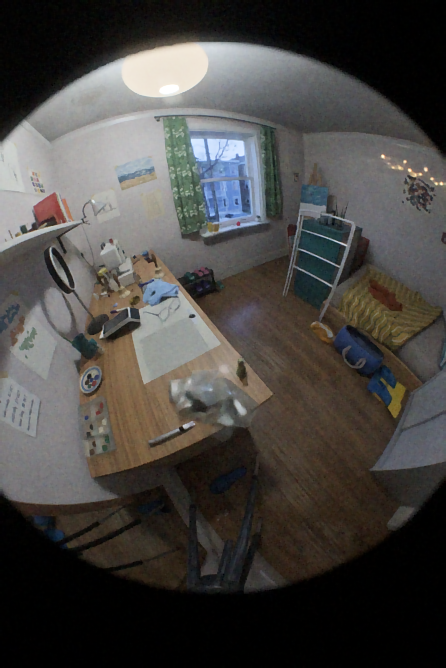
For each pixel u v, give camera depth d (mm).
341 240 998
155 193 1190
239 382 439
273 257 2516
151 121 647
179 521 327
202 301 1952
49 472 124
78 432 330
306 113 605
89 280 1085
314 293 1549
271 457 743
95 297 876
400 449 354
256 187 1658
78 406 413
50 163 407
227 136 1113
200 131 909
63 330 536
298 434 815
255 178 1570
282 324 1526
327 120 606
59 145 362
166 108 585
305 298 1703
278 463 704
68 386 417
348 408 835
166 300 776
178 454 481
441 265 600
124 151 765
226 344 543
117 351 577
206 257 1938
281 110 665
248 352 1360
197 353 531
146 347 576
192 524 212
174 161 1020
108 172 830
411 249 952
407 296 1014
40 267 443
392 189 772
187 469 741
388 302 979
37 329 356
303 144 1334
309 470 615
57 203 421
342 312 1266
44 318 418
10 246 139
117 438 332
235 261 2202
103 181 861
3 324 193
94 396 434
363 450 572
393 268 1321
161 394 436
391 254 1267
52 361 387
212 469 735
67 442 256
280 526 362
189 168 1093
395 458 333
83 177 727
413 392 617
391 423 602
